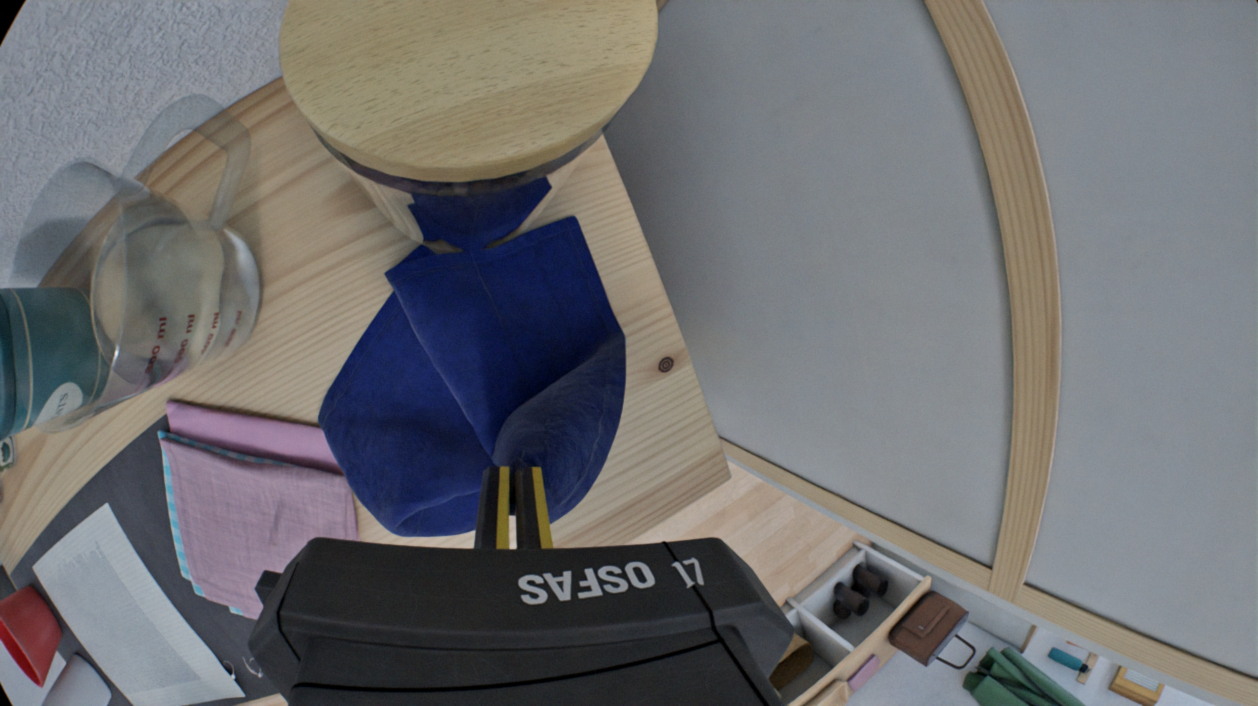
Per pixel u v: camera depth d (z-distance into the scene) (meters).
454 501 0.230
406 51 0.082
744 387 0.476
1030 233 0.138
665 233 0.472
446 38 0.085
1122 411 0.117
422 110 0.087
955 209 0.174
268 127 0.178
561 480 0.154
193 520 0.174
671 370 0.317
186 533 0.172
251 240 0.188
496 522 0.103
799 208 0.279
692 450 0.334
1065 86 0.088
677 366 0.318
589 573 0.075
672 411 0.322
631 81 0.108
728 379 0.502
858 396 0.312
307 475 0.207
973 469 0.227
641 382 0.308
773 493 1.458
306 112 0.075
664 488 0.329
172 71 0.093
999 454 0.203
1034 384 0.165
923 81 0.150
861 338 0.283
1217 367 0.059
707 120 0.313
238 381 0.195
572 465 0.162
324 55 0.072
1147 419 0.103
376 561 0.065
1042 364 0.157
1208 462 0.066
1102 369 0.125
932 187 0.180
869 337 0.276
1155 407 0.097
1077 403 0.143
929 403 0.247
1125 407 0.115
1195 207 0.054
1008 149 0.129
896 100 0.171
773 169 0.281
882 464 0.315
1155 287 0.086
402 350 0.238
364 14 0.074
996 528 0.218
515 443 0.157
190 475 0.172
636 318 0.300
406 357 0.240
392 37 0.079
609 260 0.286
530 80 0.097
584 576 0.074
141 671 0.128
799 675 1.480
